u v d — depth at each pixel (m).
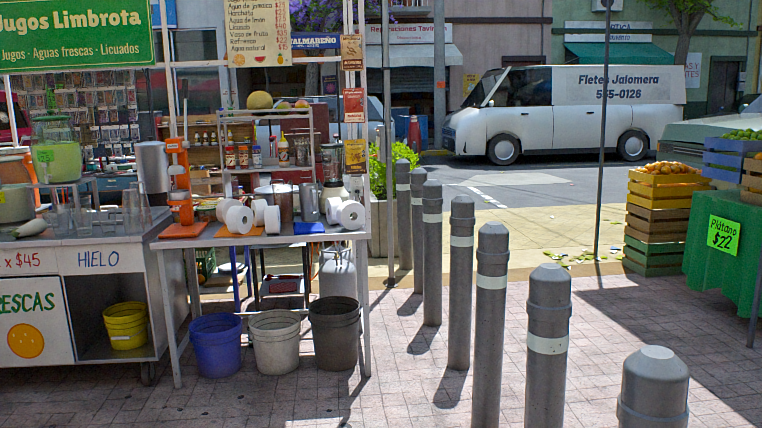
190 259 3.035
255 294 3.460
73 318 2.507
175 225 2.685
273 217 2.462
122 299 3.108
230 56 2.896
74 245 2.393
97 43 2.817
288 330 2.698
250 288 3.863
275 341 2.681
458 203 2.572
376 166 4.960
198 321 2.833
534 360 1.530
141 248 2.425
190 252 3.026
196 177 3.585
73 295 2.521
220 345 2.661
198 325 2.837
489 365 2.108
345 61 2.224
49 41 2.790
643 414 0.955
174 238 2.495
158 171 3.203
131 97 5.324
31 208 2.694
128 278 3.084
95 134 5.311
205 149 5.479
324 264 3.428
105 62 2.842
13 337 2.457
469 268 2.638
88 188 4.949
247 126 5.469
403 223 4.289
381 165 4.908
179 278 3.004
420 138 10.773
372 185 5.150
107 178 4.931
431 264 3.190
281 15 2.874
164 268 2.486
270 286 3.605
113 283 3.010
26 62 2.801
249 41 2.889
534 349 1.522
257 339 2.702
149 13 2.810
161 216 2.809
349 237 2.505
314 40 4.572
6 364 2.483
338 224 2.682
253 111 2.759
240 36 2.878
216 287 3.400
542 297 1.473
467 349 2.725
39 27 2.769
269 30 2.886
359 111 2.269
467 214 2.576
